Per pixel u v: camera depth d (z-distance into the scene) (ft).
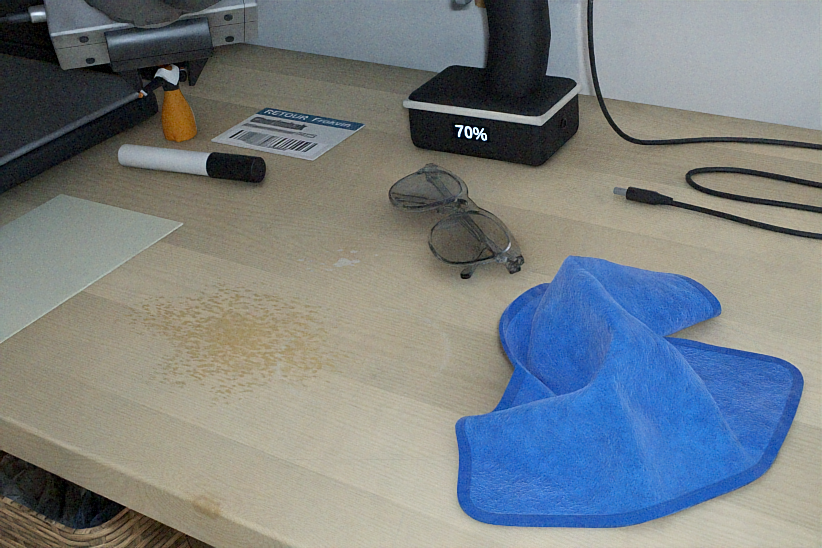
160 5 2.374
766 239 2.371
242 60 3.593
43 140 2.915
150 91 2.995
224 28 2.701
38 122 3.005
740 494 1.735
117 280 2.468
